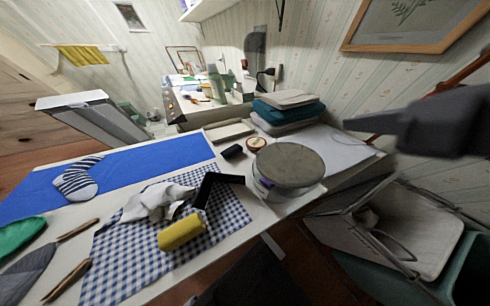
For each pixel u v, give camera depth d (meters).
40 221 0.306
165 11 1.496
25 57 1.208
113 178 0.416
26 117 1.374
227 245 0.277
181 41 1.759
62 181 0.387
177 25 1.625
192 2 0.986
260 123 0.627
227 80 0.878
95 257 0.261
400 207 0.521
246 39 0.776
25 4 1.121
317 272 0.757
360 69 0.467
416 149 0.079
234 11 0.897
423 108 0.074
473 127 0.067
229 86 0.927
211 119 0.766
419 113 0.075
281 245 0.859
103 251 0.269
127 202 0.338
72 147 1.684
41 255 0.256
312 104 0.600
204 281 0.728
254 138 0.538
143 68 1.800
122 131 1.225
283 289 0.612
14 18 1.146
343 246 0.515
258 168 0.236
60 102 0.984
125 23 1.426
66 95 1.121
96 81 1.691
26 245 0.277
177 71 1.973
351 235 0.430
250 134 0.623
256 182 0.274
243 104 0.787
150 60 1.768
